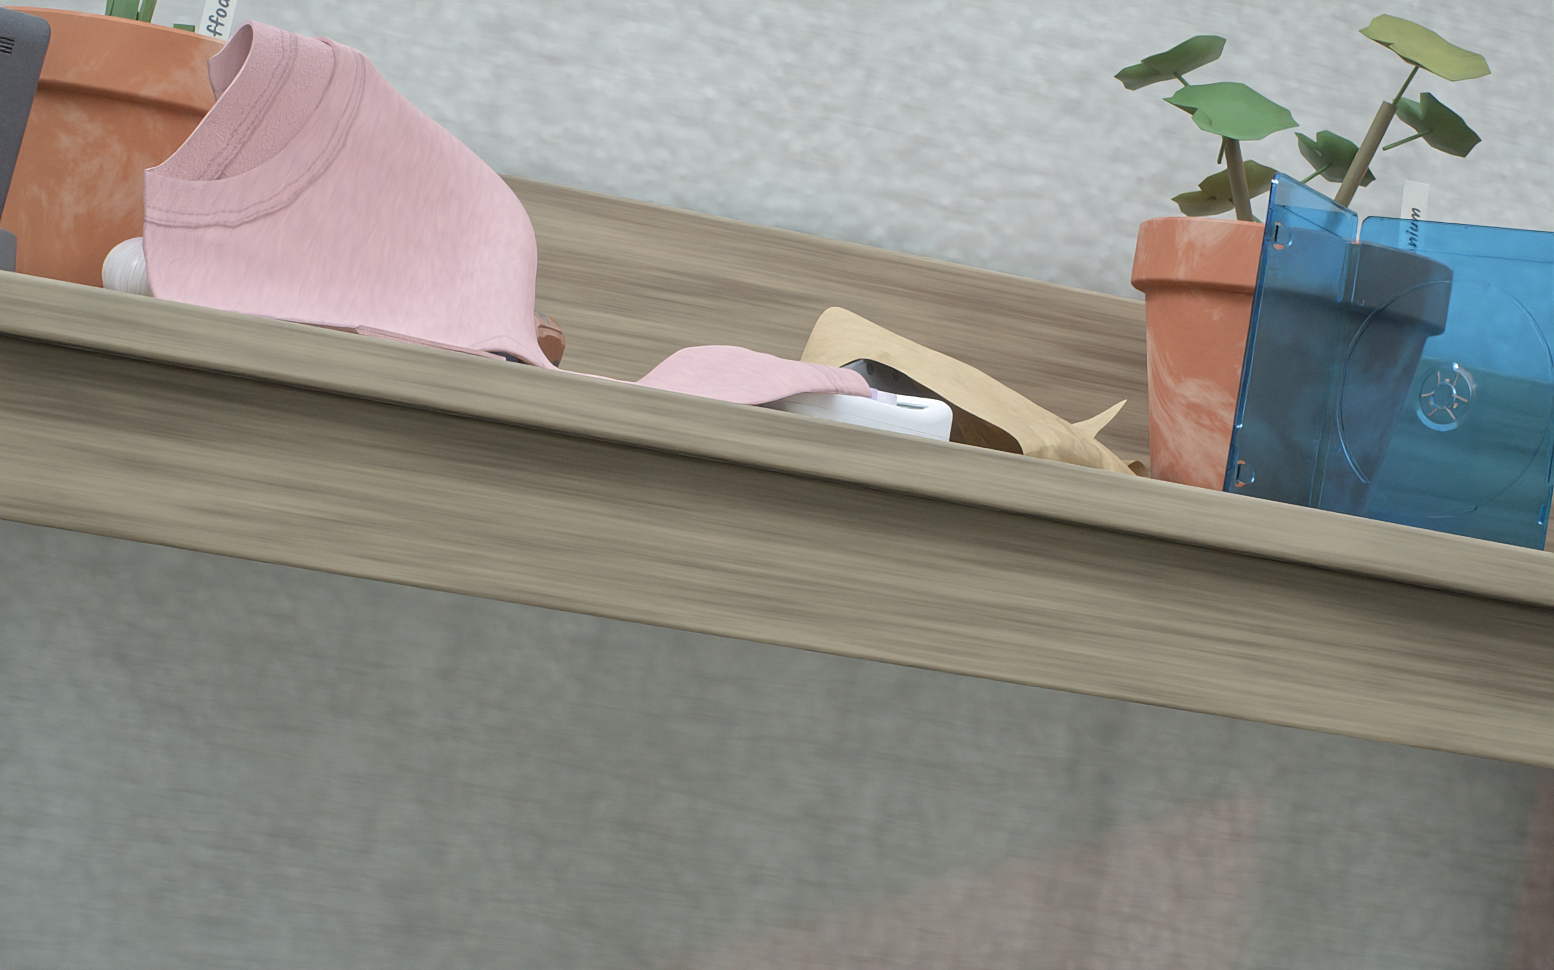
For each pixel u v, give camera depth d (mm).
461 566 1574
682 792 2165
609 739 2150
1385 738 1716
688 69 2150
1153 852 2261
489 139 2114
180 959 2075
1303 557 1668
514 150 2119
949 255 2205
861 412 1766
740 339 2137
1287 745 2287
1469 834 2330
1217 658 1687
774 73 2167
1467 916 2332
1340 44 2282
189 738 2072
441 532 1571
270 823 2088
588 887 2149
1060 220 2227
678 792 2164
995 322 2186
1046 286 2195
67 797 2051
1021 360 2192
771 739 2181
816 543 1624
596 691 2146
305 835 2095
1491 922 2338
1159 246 2039
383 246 1685
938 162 2201
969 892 2224
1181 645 1681
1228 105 2050
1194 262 2014
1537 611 1739
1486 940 2337
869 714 2199
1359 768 2303
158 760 2067
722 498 1609
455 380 1542
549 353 1976
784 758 2184
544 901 2141
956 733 2217
